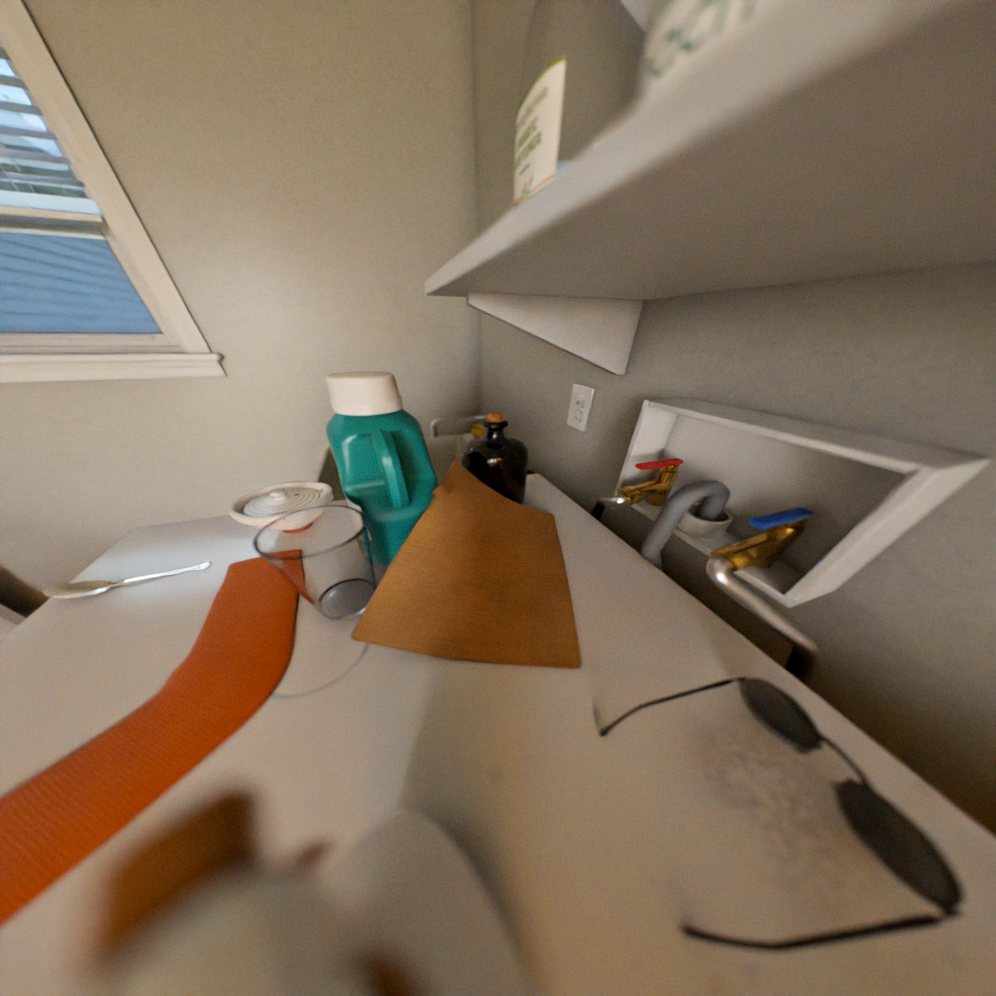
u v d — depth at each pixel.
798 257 0.198
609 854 0.187
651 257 0.201
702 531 0.381
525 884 0.176
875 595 0.292
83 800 0.204
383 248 0.906
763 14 0.063
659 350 0.449
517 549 0.431
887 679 0.298
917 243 0.166
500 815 0.201
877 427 0.267
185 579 0.391
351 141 0.767
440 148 0.822
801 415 0.314
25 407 0.869
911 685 0.283
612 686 0.276
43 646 0.307
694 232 0.152
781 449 0.326
